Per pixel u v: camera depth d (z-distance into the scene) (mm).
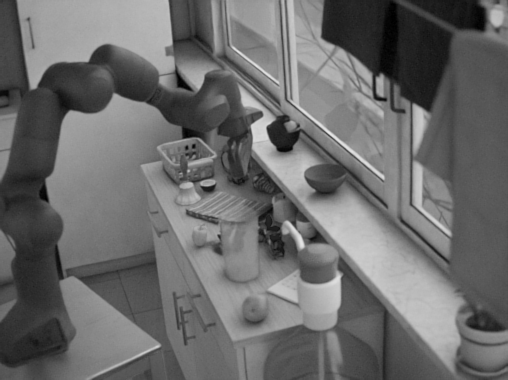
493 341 1441
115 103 3555
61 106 1856
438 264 1883
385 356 2116
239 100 2200
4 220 1851
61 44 3383
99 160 3632
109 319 2086
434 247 1932
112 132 3601
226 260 2294
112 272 3906
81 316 2107
